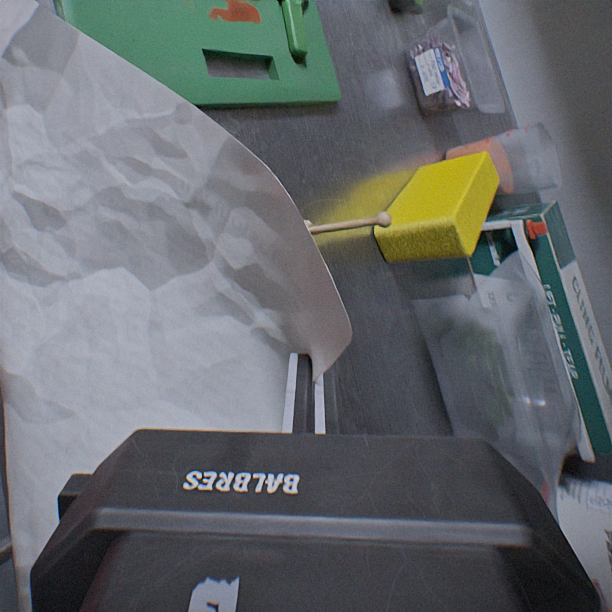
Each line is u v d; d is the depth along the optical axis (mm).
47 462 176
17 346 185
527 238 592
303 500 87
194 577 75
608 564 527
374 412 407
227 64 384
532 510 89
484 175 526
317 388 142
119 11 299
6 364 186
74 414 180
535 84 734
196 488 90
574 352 573
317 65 471
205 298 187
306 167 429
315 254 134
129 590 73
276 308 175
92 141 182
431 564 77
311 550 79
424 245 449
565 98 705
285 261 158
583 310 617
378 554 78
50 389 182
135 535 82
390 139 581
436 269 581
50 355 184
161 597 72
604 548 535
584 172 695
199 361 187
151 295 189
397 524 82
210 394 185
